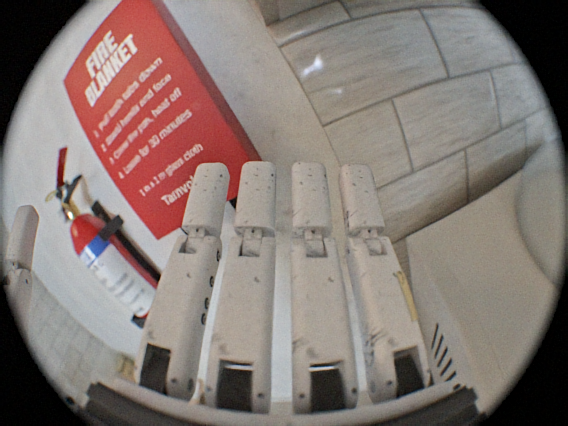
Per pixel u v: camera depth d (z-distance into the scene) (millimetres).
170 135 190
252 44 178
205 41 173
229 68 192
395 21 143
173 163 206
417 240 210
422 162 230
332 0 138
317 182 76
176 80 161
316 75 189
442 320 149
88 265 236
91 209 289
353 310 402
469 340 97
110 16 102
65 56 136
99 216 297
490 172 224
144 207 236
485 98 168
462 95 175
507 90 147
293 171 81
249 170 79
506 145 195
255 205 72
